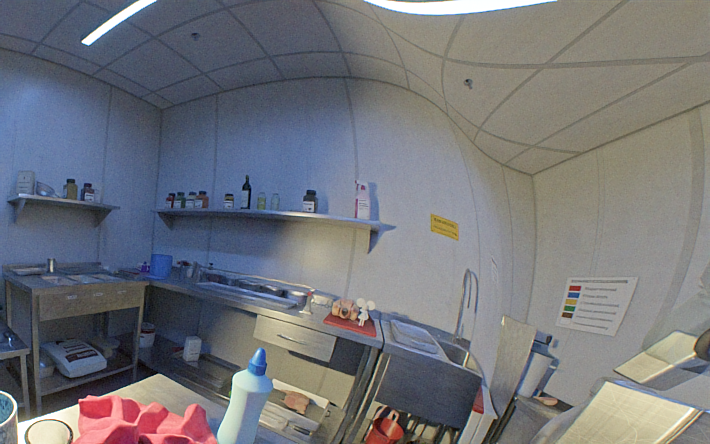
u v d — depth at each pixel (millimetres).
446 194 706
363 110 1088
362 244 1342
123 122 2261
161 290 2823
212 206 2244
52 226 2084
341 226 1443
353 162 1281
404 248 1099
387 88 815
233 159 2015
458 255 708
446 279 833
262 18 870
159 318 2880
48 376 1818
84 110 1983
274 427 1357
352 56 790
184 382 1896
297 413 1471
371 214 1258
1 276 1903
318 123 1403
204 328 2441
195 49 1399
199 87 1944
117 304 1865
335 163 1387
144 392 527
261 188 1872
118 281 1841
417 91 491
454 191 614
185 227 2502
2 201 1775
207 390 1792
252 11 834
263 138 1774
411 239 1047
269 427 1381
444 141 506
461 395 407
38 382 1602
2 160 1691
